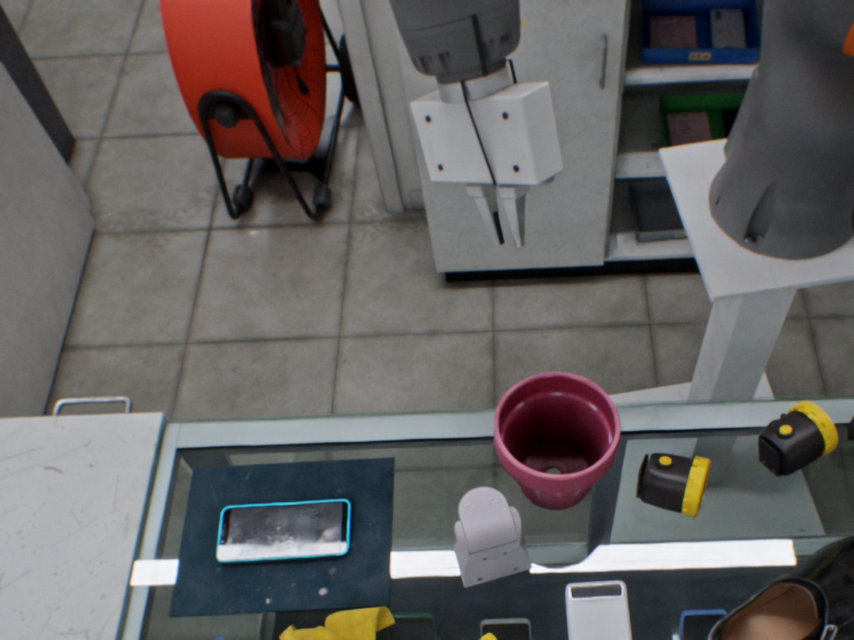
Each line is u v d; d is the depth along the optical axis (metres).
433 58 0.650
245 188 2.532
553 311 2.323
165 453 1.048
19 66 2.428
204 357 2.304
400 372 2.250
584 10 1.626
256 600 0.938
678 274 2.365
